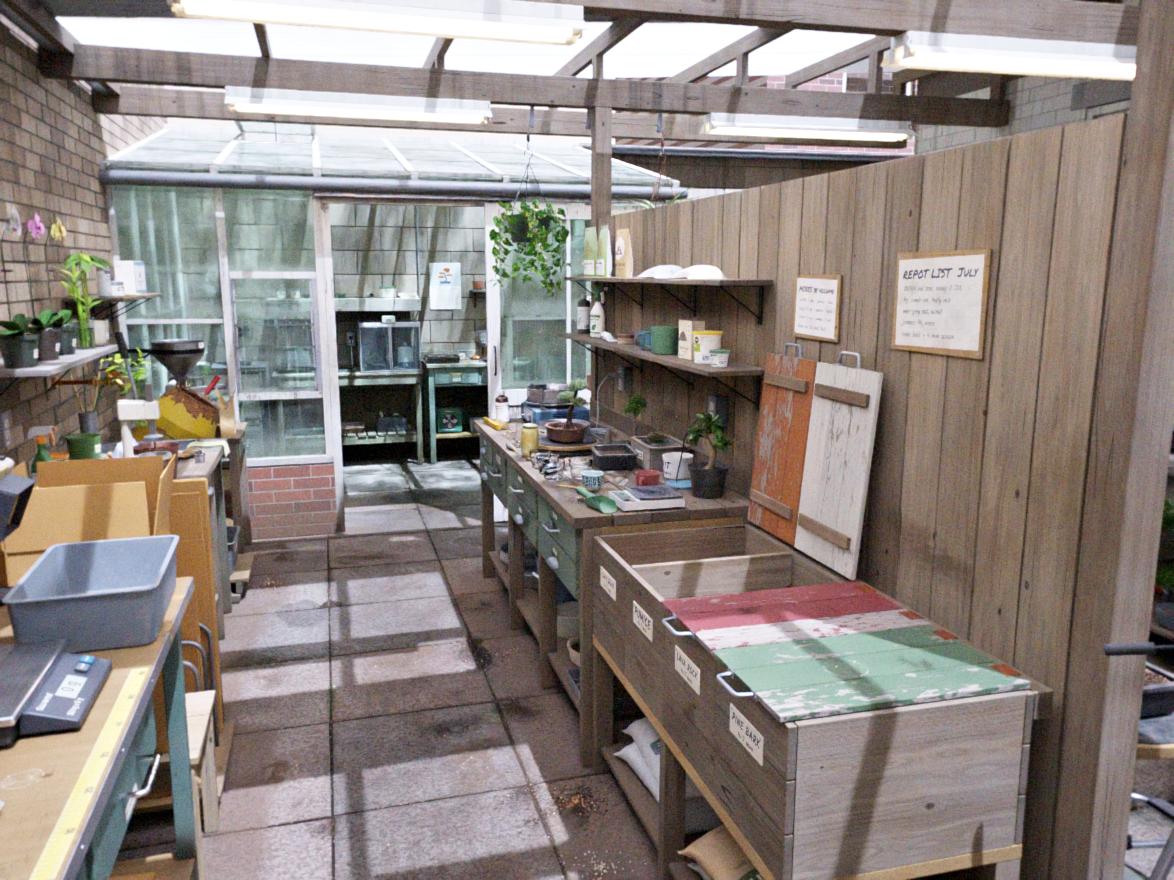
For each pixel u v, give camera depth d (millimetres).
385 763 3102
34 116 3939
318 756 3148
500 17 2858
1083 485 1805
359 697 3580
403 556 5345
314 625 4308
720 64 5153
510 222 4723
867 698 1777
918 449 2298
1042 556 1915
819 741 1723
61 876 1136
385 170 5534
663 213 3912
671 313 3875
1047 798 1941
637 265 4259
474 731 3315
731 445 3359
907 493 2351
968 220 2081
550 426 4028
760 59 5532
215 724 3062
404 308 7783
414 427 8231
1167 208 1603
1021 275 1936
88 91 4900
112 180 5035
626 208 5907
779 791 1748
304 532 5755
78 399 4140
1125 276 1670
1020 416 1958
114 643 1796
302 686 3677
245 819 2794
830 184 2632
